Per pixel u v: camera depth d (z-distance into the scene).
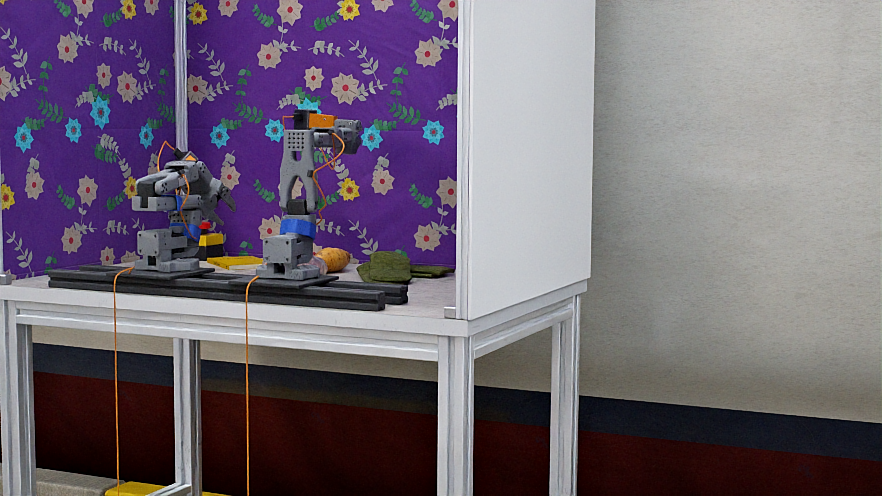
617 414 2.824
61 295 2.291
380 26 2.655
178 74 2.849
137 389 3.395
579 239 2.444
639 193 2.606
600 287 2.698
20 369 2.370
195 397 2.896
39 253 2.479
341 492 3.410
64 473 3.454
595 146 2.621
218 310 2.157
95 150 2.616
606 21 2.571
